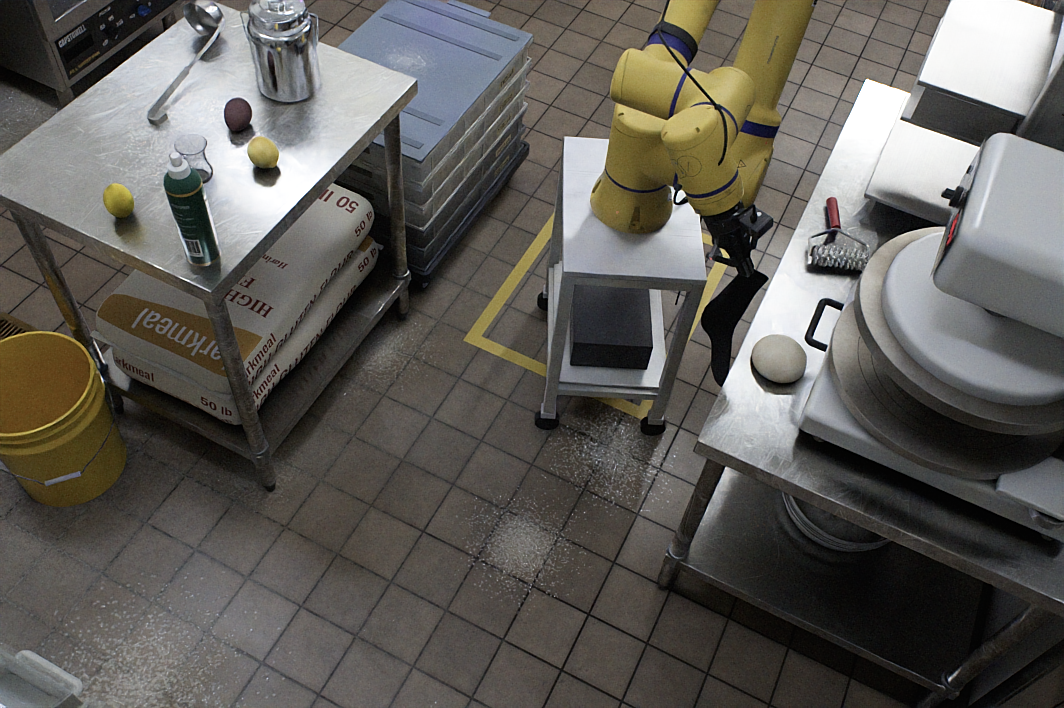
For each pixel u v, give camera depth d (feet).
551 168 10.960
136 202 6.284
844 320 6.142
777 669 7.585
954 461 5.542
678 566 7.425
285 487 8.251
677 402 9.091
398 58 8.962
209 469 8.304
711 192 5.381
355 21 12.403
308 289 7.735
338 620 7.573
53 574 7.636
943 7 13.598
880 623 7.181
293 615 7.572
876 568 7.455
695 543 7.475
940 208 7.213
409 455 8.531
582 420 8.890
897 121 7.816
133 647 7.331
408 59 8.964
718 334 6.462
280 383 8.110
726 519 7.623
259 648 7.395
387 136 7.573
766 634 7.754
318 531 8.024
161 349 7.230
